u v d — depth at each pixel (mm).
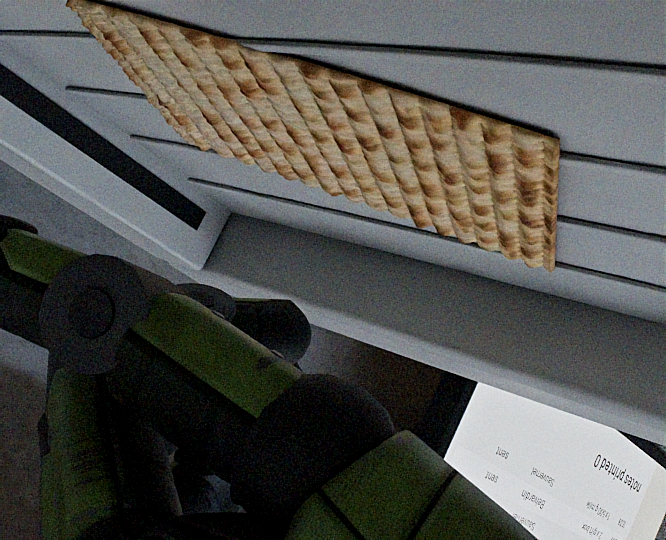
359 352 854
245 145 341
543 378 354
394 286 414
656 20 157
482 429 752
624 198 239
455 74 216
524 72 199
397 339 406
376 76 238
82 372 112
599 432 903
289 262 458
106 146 422
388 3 197
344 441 101
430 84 228
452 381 741
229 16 242
